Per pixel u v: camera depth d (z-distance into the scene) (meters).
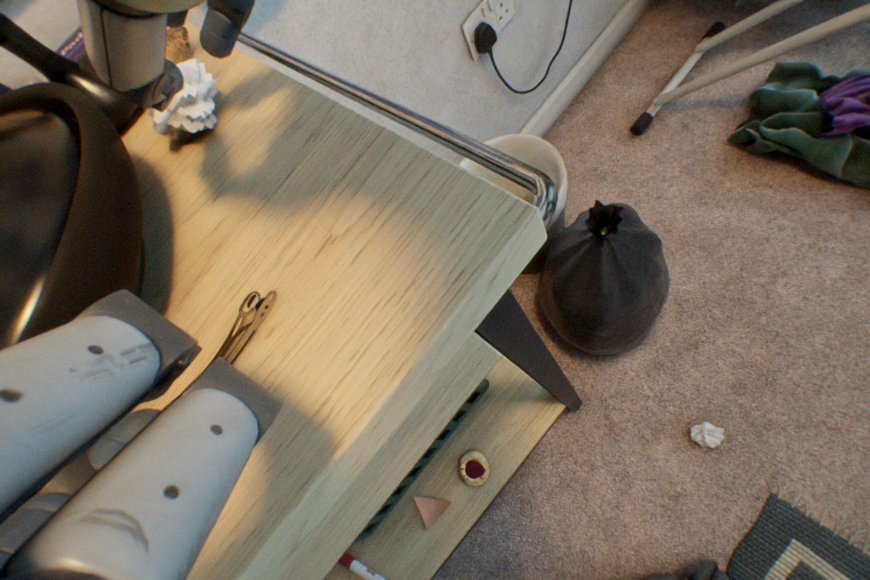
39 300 0.142
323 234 0.185
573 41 1.096
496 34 0.837
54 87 0.216
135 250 0.183
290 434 0.154
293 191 0.204
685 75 1.104
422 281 0.157
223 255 0.206
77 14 0.430
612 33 1.188
